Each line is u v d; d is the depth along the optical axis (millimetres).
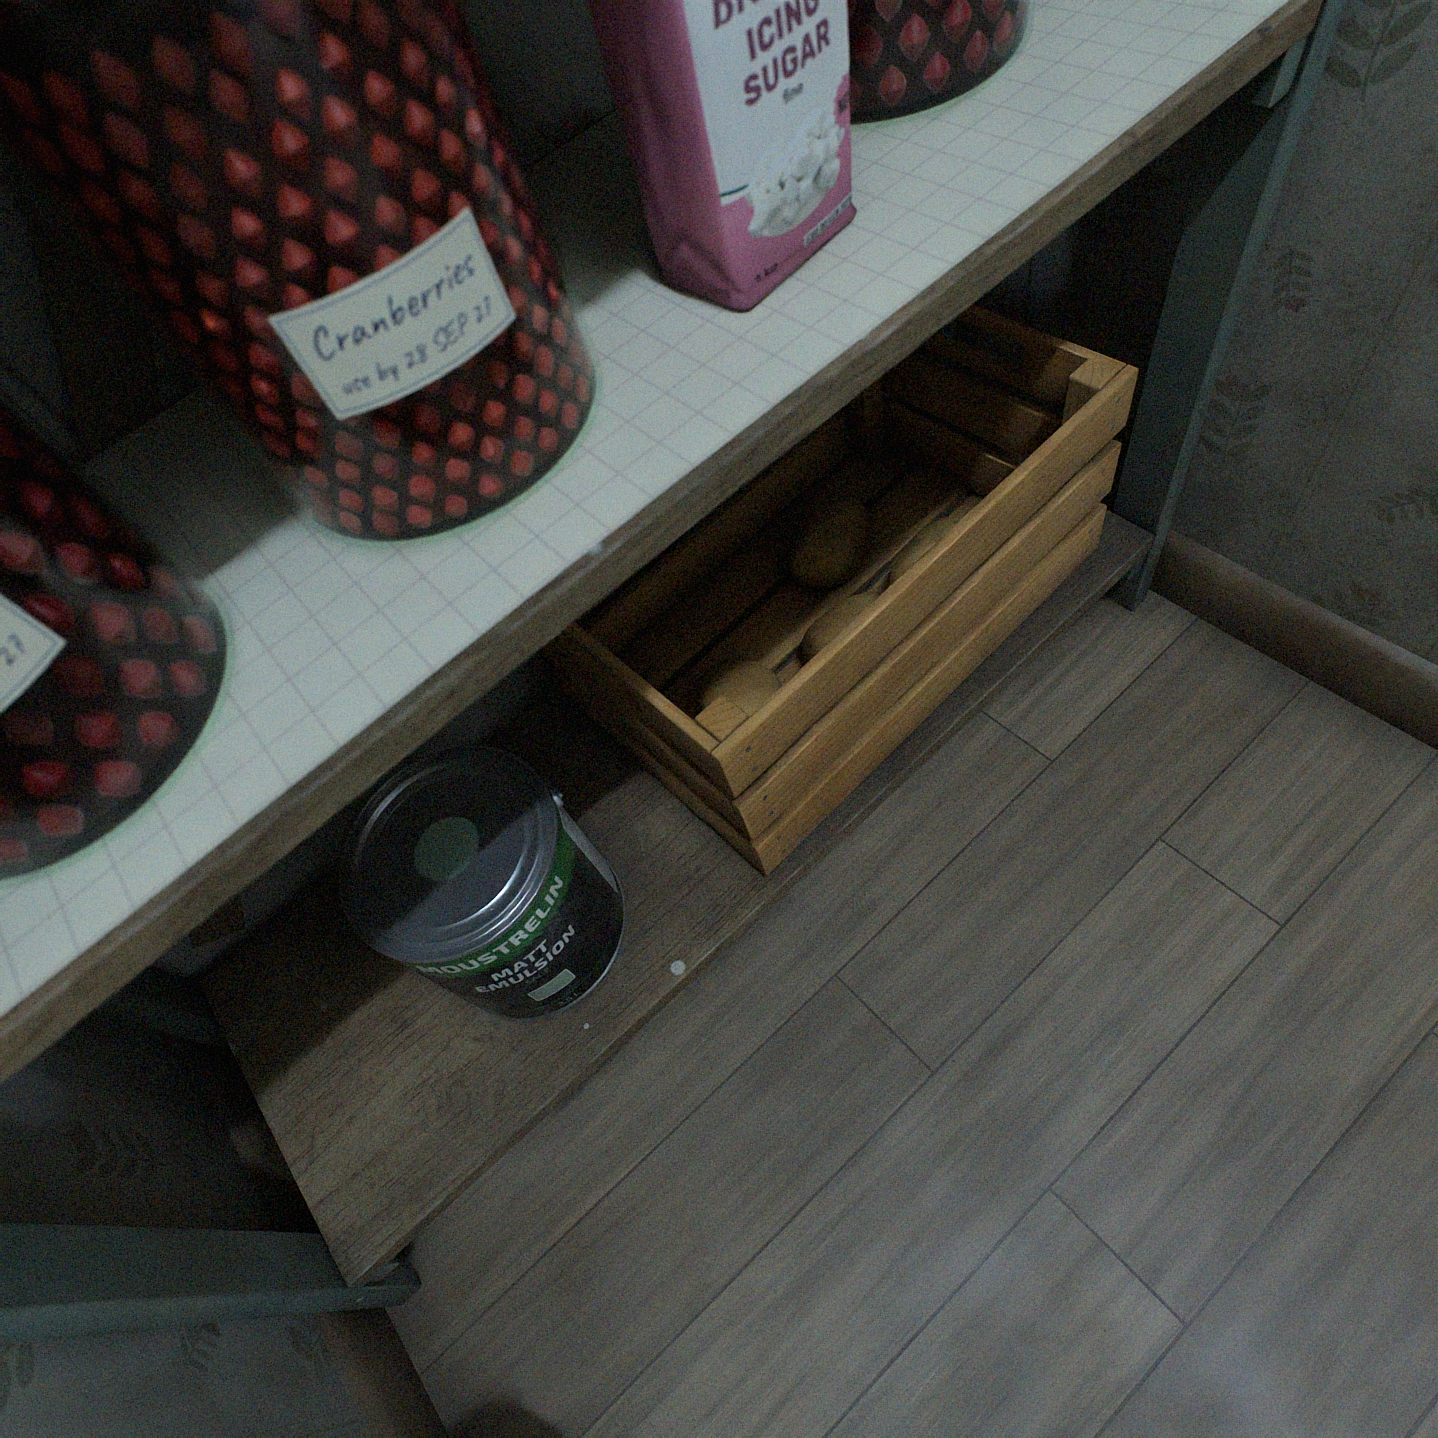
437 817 587
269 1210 677
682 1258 662
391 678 337
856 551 759
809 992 741
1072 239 686
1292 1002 659
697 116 331
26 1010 298
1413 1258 572
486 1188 717
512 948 555
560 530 357
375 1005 699
